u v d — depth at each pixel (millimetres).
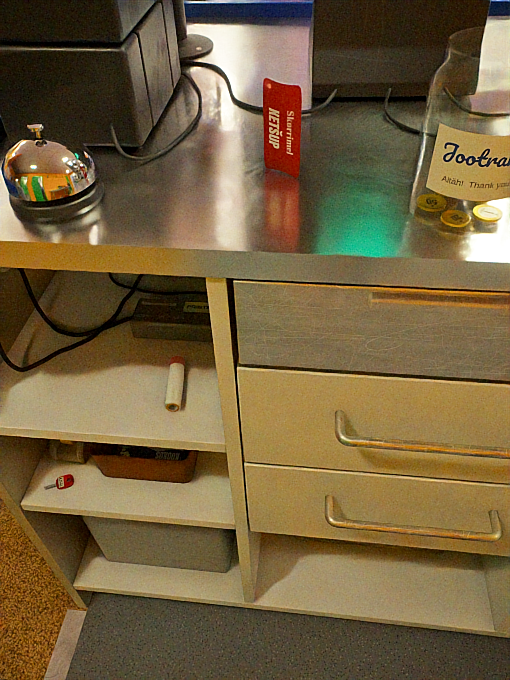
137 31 522
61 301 835
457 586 1006
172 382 688
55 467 862
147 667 1037
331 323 480
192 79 682
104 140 552
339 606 988
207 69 716
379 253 426
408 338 482
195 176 521
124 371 730
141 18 532
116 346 763
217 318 496
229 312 491
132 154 556
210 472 846
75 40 489
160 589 1019
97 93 519
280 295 464
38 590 1144
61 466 863
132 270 462
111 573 1043
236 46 775
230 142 568
